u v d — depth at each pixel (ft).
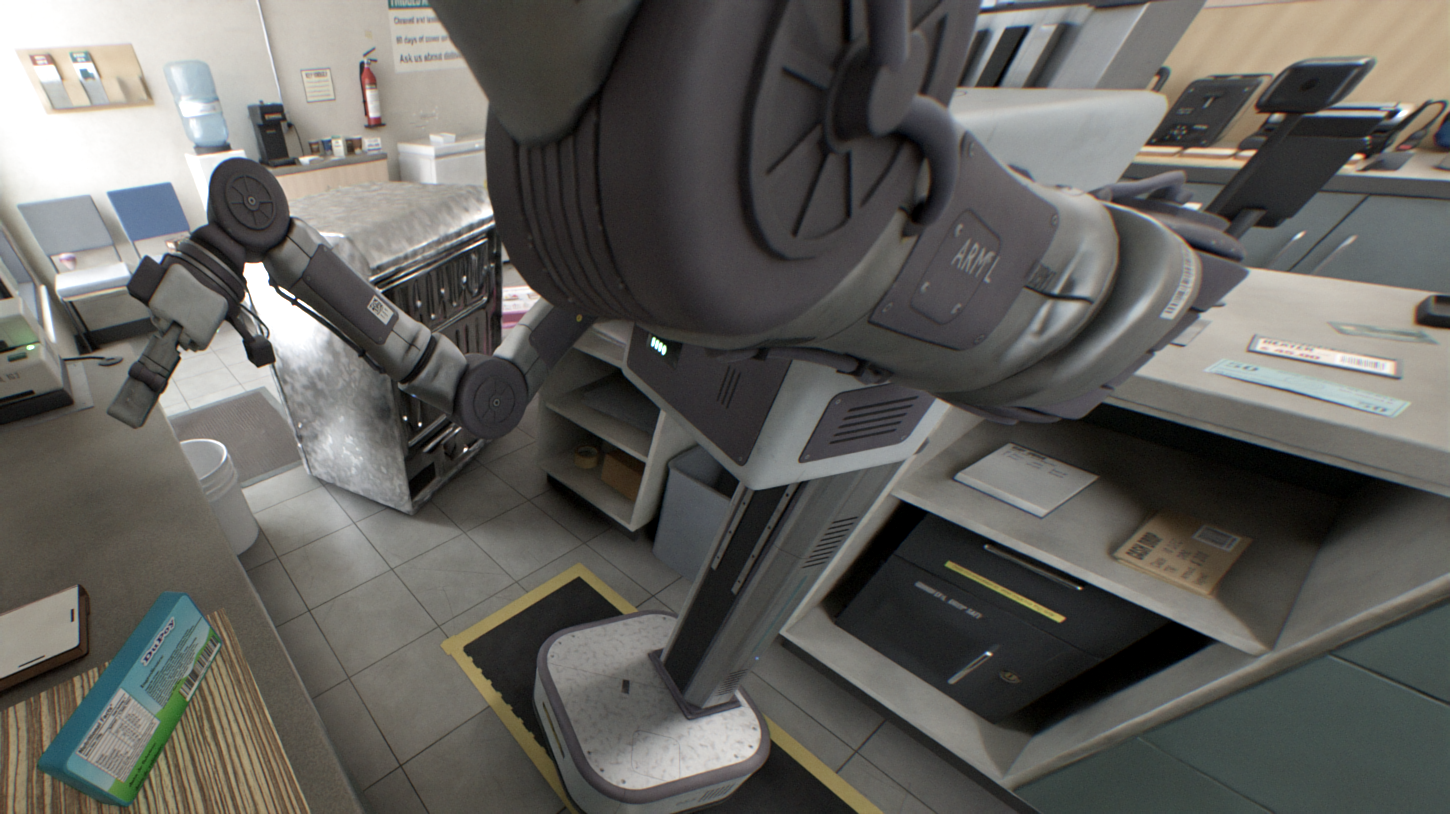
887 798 3.761
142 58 9.356
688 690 3.355
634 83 0.319
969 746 3.623
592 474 6.234
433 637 5.070
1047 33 1.139
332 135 11.699
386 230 4.440
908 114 0.347
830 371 1.242
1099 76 1.132
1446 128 4.841
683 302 0.397
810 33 0.307
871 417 1.391
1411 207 4.405
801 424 1.352
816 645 4.298
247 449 7.858
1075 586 2.889
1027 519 2.947
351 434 5.883
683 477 4.755
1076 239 0.650
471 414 1.939
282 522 6.529
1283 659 2.228
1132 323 0.695
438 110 12.637
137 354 10.996
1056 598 3.082
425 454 6.081
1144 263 0.673
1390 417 1.831
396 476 5.929
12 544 1.881
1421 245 4.440
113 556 1.799
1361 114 2.263
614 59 0.330
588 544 5.899
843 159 0.367
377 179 11.436
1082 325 0.720
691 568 5.278
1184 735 2.560
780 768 3.948
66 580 1.724
